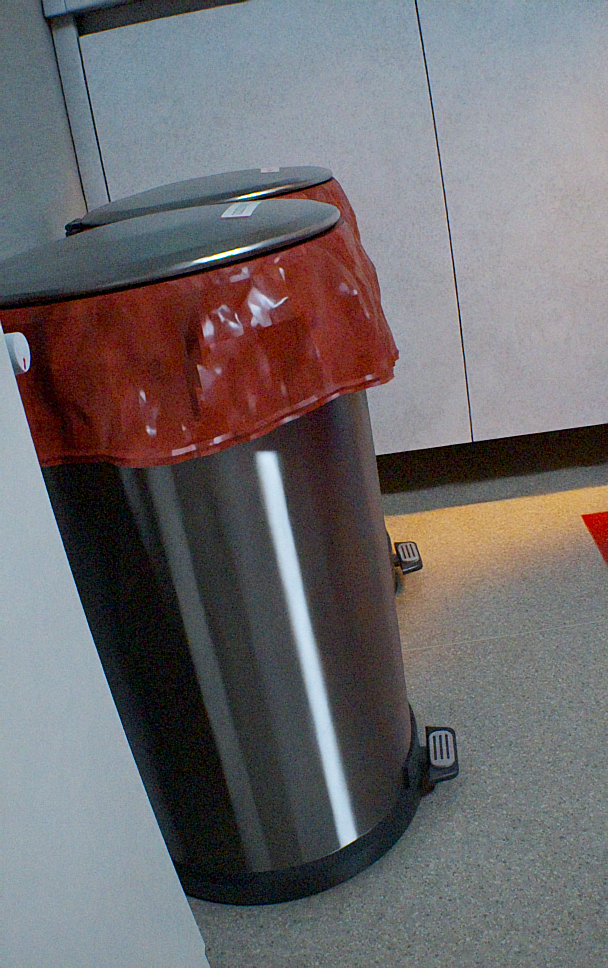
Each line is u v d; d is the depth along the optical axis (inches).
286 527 28.31
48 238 47.26
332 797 32.89
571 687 43.50
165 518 27.07
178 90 52.01
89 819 20.61
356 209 54.95
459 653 47.99
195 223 27.47
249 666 29.50
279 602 29.03
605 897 31.19
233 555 27.87
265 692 30.04
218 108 52.47
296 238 26.10
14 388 20.22
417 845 35.87
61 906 17.82
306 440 27.97
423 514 63.70
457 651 48.19
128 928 21.63
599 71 50.59
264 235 25.60
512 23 49.63
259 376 25.27
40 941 16.37
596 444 69.58
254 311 24.80
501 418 60.47
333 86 51.75
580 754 38.96
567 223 54.81
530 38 49.97
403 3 49.42
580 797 36.49
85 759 21.15
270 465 27.37
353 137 53.06
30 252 30.03
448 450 73.30
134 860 23.28
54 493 27.80
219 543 27.61
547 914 31.11
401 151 53.34
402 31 50.17
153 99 52.25
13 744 17.25
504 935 30.63
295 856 33.32
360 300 27.14
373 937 31.74
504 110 51.98
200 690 29.71
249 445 26.83
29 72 45.97
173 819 33.14
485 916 31.68
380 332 27.91
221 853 33.21
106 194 54.80
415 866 34.80
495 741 41.00
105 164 54.00
